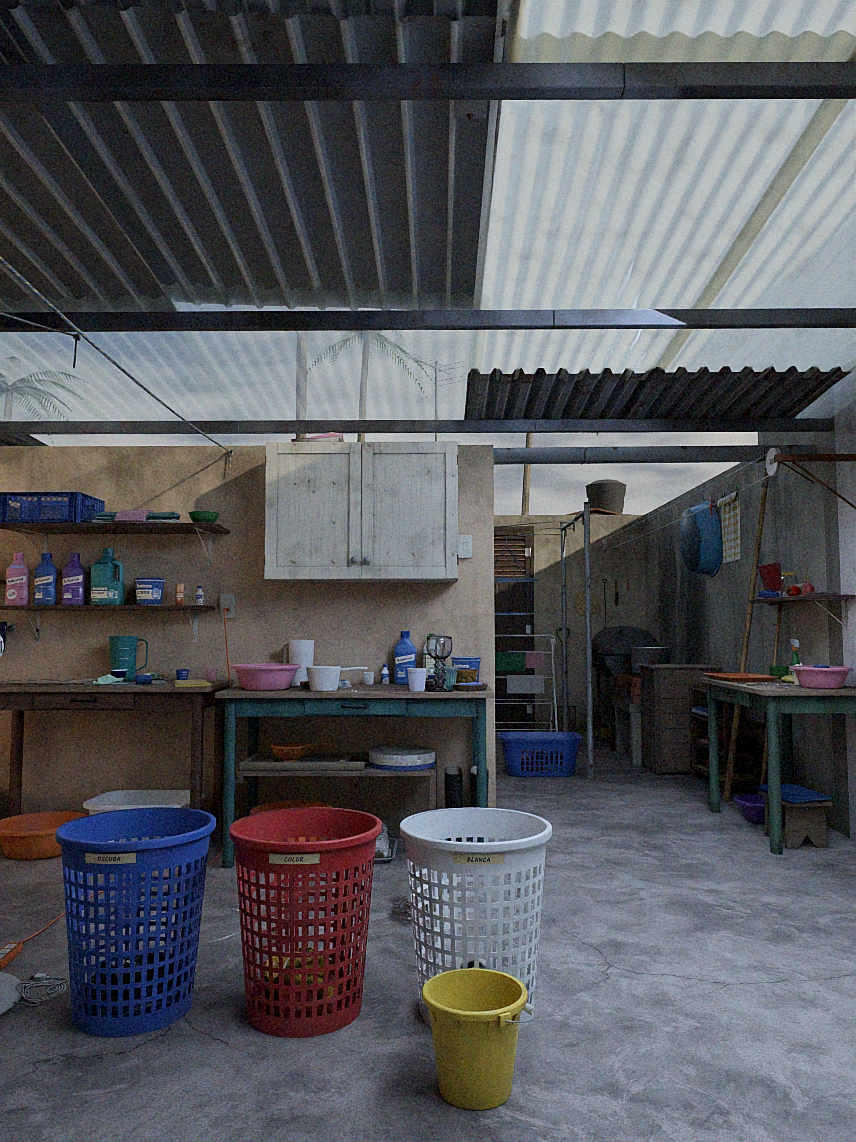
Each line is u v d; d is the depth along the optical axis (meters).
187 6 1.840
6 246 2.744
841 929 2.844
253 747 4.049
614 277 2.911
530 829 2.379
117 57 1.983
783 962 2.566
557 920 2.934
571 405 4.164
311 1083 1.890
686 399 4.036
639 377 3.740
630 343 3.411
